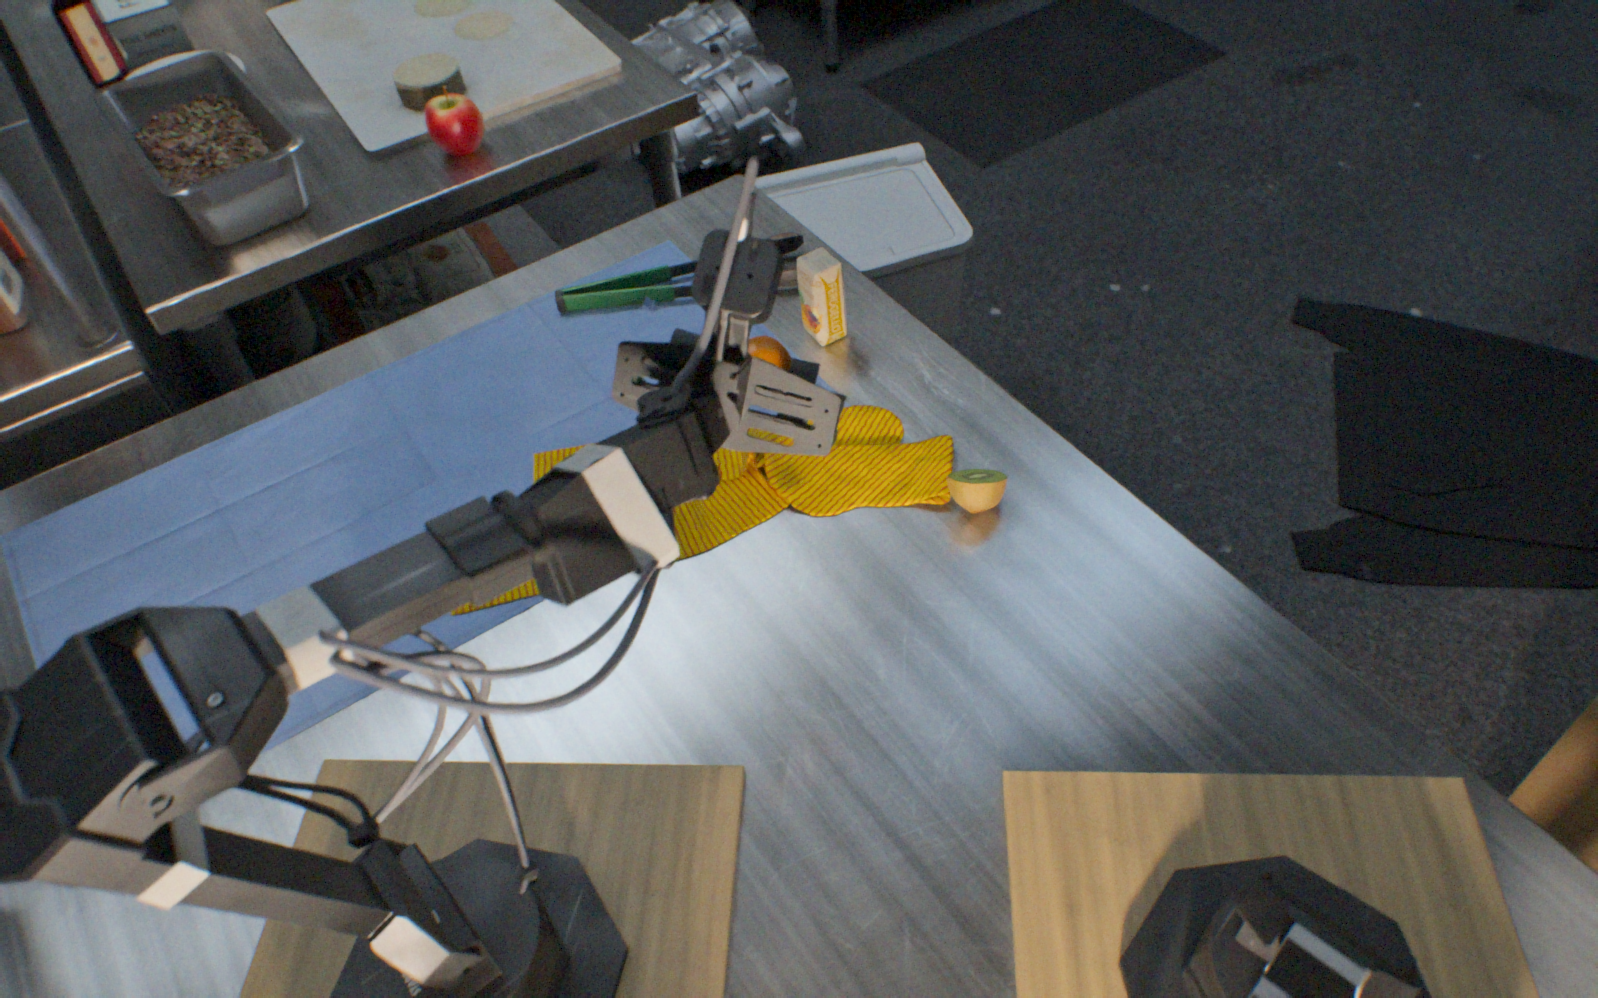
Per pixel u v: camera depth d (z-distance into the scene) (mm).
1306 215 2818
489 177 1508
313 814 952
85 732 493
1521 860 881
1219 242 2768
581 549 610
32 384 1286
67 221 1489
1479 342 2475
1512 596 2063
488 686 673
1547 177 2863
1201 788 923
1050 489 1151
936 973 850
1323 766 940
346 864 700
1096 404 2436
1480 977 818
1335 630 2037
